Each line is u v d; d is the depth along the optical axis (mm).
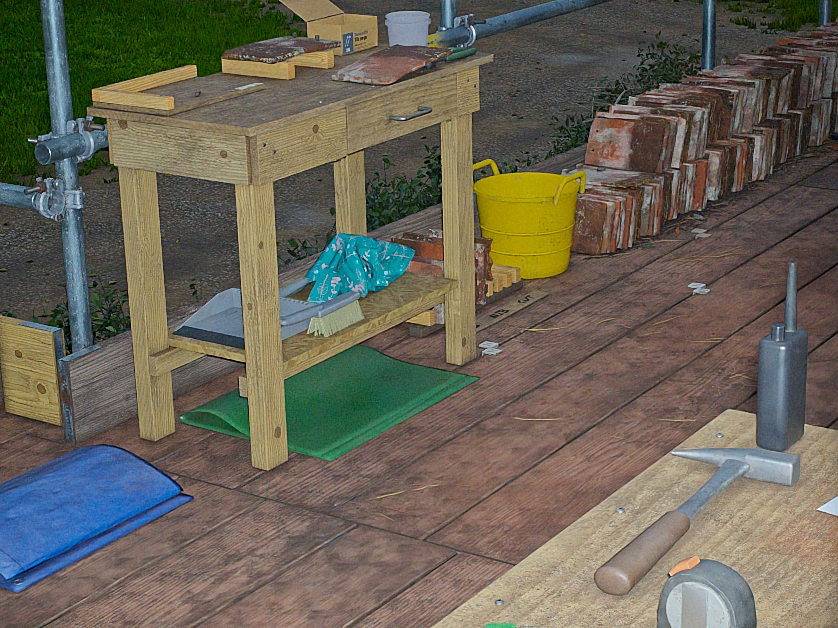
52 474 3633
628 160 5570
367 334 4117
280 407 3810
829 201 5763
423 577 3344
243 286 3702
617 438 3930
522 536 3475
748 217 5607
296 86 3909
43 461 3896
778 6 25261
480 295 4761
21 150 17892
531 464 3808
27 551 3383
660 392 4188
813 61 6478
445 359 4443
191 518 3595
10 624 3190
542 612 1483
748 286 4938
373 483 3742
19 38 24360
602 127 5633
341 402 4173
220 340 3939
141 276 3862
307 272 4243
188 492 3718
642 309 4774
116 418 4095
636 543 1547
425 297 4217
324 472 3797
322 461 3853
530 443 3917
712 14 6461
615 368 4350
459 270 4320
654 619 1467
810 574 1535
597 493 3656
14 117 19330
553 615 1478
